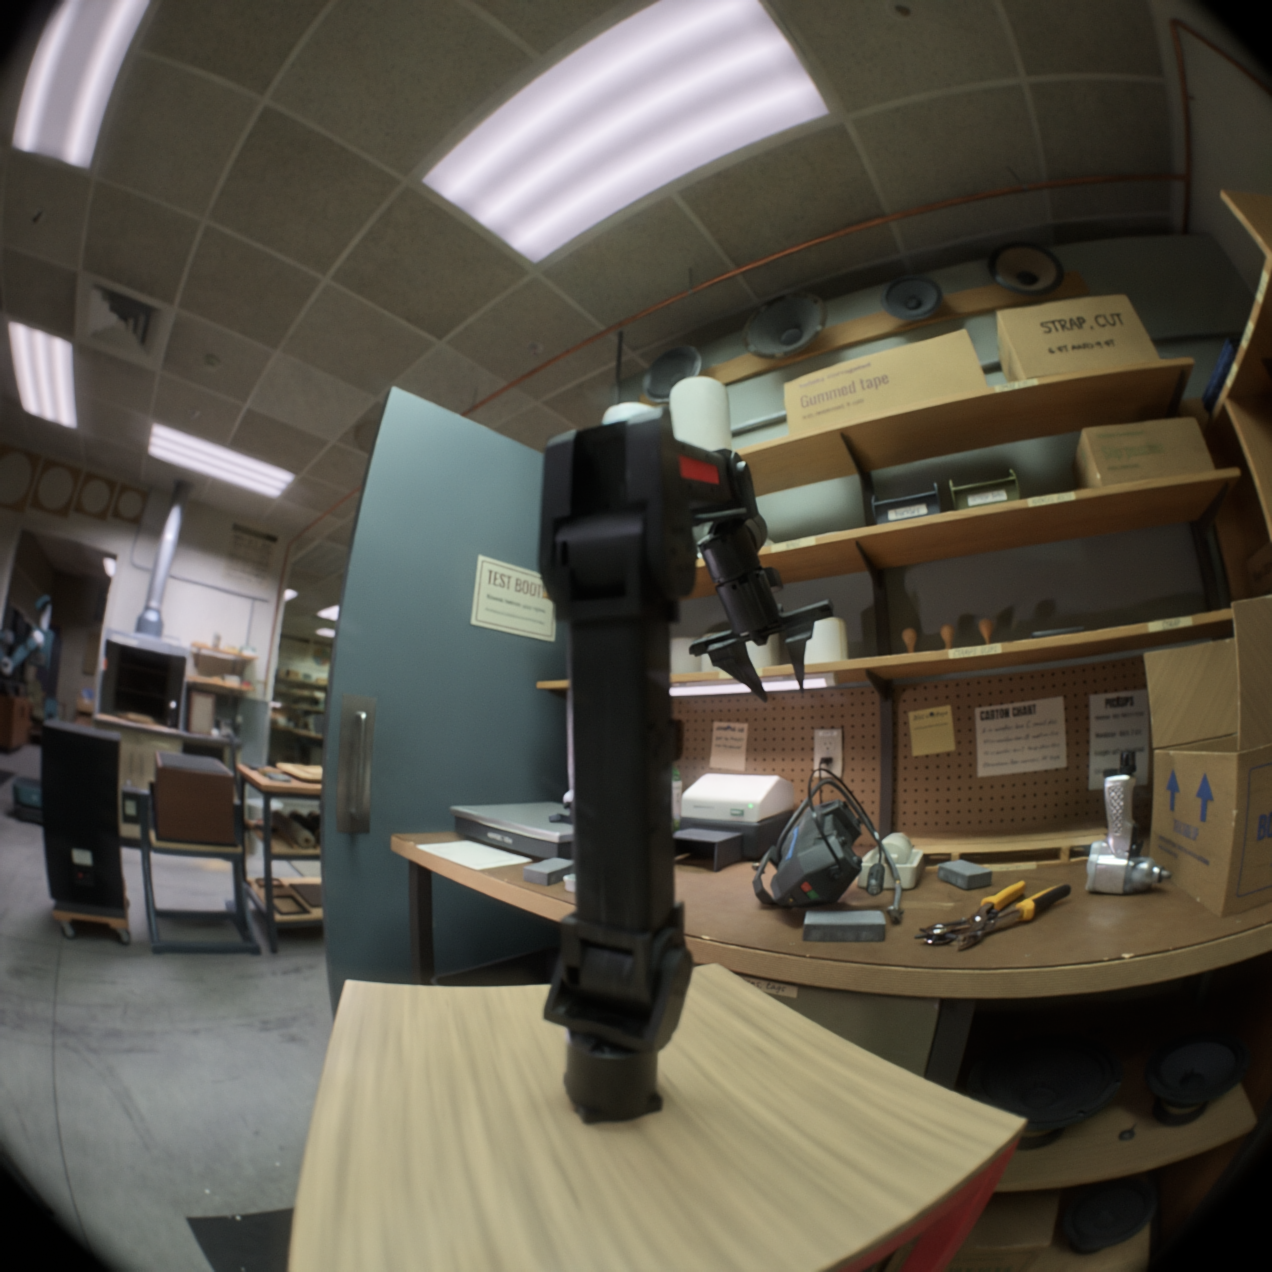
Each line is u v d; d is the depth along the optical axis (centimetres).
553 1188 15.4
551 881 78.3
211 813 162.5
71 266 93.2
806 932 52.7
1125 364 64.4
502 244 151.3
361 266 153.5
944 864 70.4
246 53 53.6
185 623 325.3
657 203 136.2
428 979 94.0
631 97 96.9
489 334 199.5
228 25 40.2
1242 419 44.2
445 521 142.4
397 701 124.6
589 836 29.0
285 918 176.0
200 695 288.6
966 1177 11.5
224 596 356.8
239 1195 33.9
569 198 133.8
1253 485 54.9
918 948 44.9
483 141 109.3
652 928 27.9
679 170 122.2
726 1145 19.4
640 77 90.1
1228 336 58.1
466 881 84.0
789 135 104.6
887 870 70.3
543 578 32.4
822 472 124.5
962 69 65.0
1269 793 21.8
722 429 134.9
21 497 196.6
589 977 27.2
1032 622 95.4
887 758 105.6
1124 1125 20.5
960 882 63.7
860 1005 44.2
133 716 248.0
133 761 232.3
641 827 27.8
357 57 70.7
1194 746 46.2
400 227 138.9
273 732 849.7
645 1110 23.2
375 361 210.0
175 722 273.5
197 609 335.3
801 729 121.7
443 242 148.6
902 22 57.3
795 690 129.1
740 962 52.4
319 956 177.8
